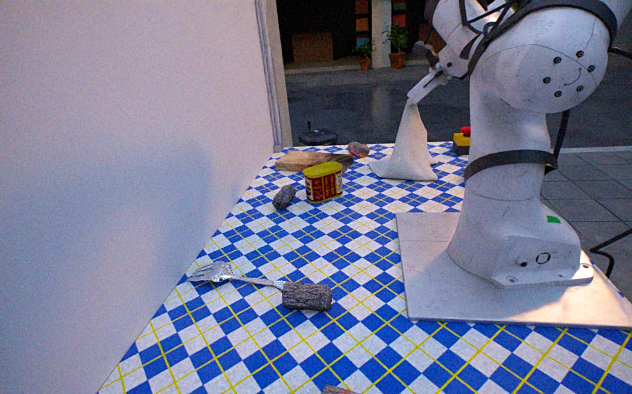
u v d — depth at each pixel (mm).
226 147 871
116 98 498
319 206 877
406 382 435
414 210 819
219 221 828
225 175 864
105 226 475
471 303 531
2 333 342
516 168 499
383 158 1137
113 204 490
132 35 532
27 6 370
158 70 596
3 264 344
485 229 556
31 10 374
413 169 957
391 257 665
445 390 422
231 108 905
